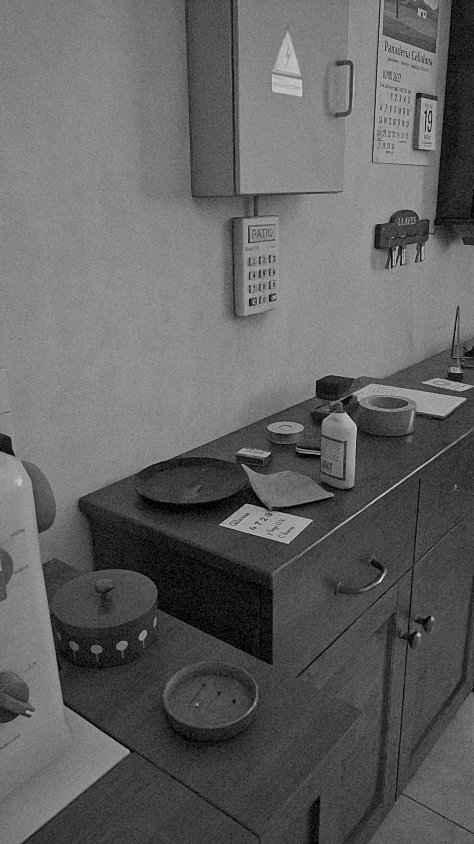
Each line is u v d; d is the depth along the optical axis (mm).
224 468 1082
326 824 693
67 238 916
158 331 1083
